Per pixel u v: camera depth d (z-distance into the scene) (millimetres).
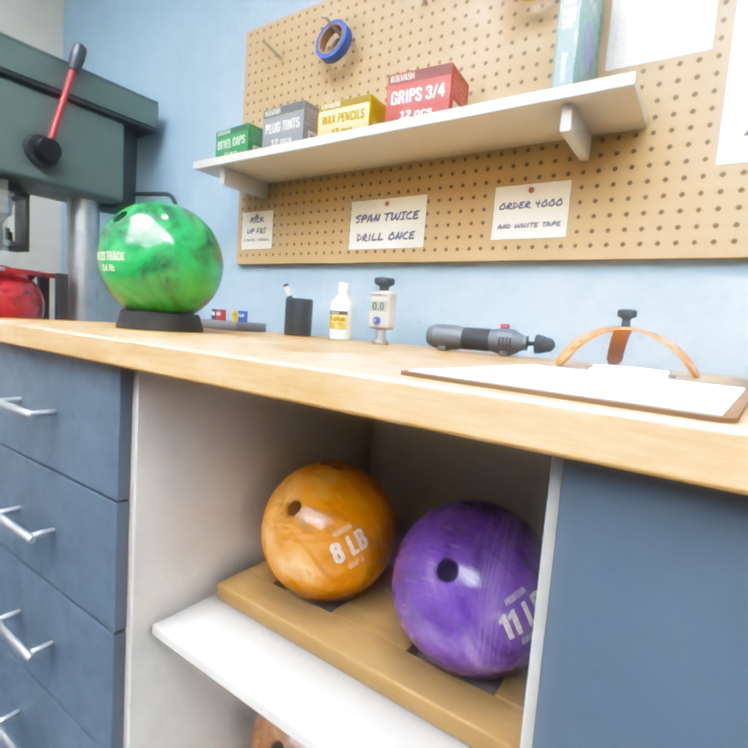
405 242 1066
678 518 289
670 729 295
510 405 322
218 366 491
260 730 787
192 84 1494
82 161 1386
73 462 723
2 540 892
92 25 1816
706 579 282
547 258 898
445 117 826
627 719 309
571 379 435
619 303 849
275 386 446
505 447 950
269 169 1173
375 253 1113
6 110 1229
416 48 1035
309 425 943
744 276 750
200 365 507
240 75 1372
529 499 927
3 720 852
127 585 683
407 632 616
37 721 832
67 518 741
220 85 1421
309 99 1208
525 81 909
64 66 1314
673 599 292
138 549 676
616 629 311
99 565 690
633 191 815
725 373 768
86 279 1492
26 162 1276
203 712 806
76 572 730
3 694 917
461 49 978
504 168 937
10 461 858
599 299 867
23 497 832
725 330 766
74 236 1467
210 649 662
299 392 429
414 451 1067
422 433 1054
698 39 756
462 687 588
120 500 670
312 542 690
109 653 683
